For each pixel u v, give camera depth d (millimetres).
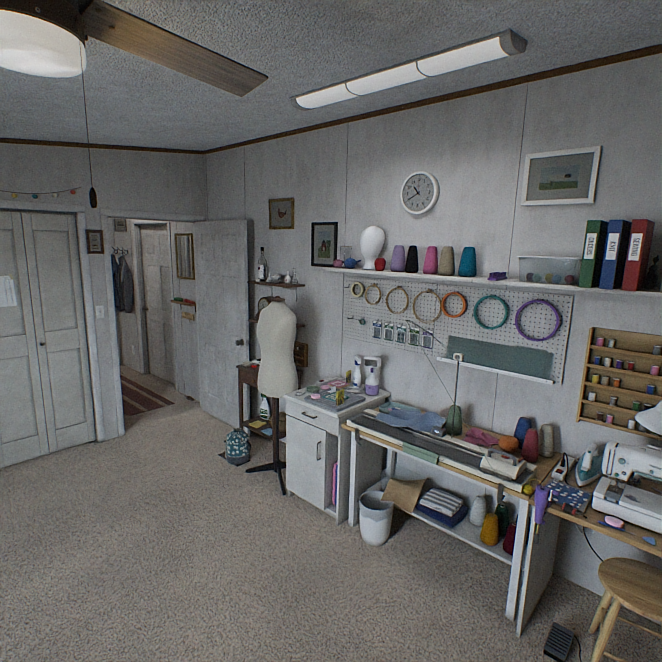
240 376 3744
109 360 3849
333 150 3120
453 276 2428
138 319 5739
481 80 2254
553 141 2159
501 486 1973
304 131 3277
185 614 2121
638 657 1948
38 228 3332
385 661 1904
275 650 1943
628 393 2034
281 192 3550
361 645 1981
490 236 2435
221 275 4031
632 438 2099
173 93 2185
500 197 2370
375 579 2372
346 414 2690
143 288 5657
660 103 1862
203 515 2888
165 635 2004
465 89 2411
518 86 2234
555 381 2284
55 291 3484
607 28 1629
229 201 4048
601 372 2142
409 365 2923
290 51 1695
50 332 3501
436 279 2700
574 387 2245
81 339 3683
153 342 5699
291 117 2897
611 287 1837
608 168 2019
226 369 4196
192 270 4610
